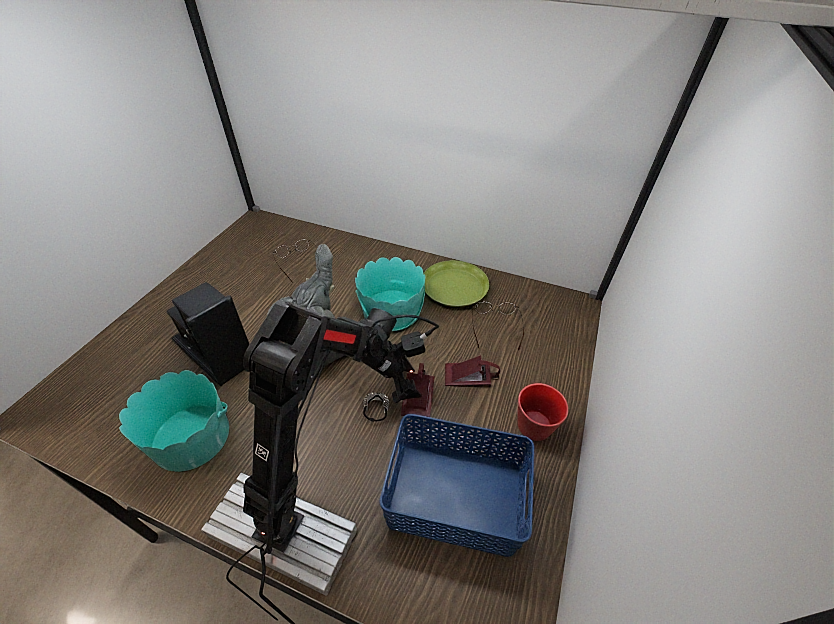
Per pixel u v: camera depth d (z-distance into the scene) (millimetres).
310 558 771
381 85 1126
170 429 986
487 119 1083
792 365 312
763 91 517
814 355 291
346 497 887
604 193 1098
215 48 1234
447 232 1367
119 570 1517
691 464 422
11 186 906
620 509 588
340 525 811
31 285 995
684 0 405
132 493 887
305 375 629
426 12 973
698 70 849
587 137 1024
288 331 650
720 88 704
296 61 1169
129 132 1112
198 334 941
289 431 672
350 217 1478
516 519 854
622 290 1031
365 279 1237
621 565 524
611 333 1011
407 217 1386
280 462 680
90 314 1150
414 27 1003
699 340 491
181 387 982
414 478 910
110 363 1117
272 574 789
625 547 529
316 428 995
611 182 1073
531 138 1074
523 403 992
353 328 772
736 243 469
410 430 931
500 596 769
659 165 988
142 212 1210
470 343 1178
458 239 1369
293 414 668
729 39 735
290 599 1463
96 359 1126
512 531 839
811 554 244
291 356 606
